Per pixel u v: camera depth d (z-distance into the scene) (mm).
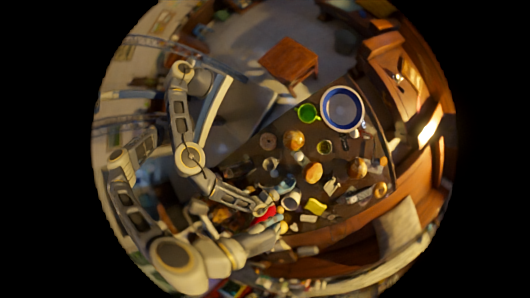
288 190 482
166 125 352
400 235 224
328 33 772
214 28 1338
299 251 754
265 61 708
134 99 1001
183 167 232
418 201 314
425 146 323
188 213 1188
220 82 447
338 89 385
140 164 178
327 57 857
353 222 618
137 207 59
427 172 282
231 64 1266
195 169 259
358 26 405
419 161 348
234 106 1101
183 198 2563
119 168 66
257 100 1000
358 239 598
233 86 1078
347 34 570
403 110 397
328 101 425
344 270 381
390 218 397
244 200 359
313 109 471
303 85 1002
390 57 341
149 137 247
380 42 280
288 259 728
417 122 338
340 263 485
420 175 336
